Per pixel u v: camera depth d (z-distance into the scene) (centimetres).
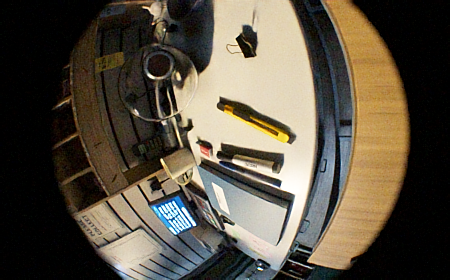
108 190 25.1
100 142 23.6
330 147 81.2
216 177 28.8
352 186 8.2
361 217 7.1
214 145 27.9
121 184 28.9
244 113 17.8
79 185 22.0
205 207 45.3
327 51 50.4
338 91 64.0
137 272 32.2
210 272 42.1
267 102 15.5
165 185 56.6
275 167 16.4
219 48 17.1
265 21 10.8
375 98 5.0
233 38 14.7
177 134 43.1
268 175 19.8
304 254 117.4
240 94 18.0
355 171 7.8
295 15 8.3
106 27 22.8
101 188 24.6
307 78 10.9
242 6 11.3
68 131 20.6
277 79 13.3
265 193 21.4
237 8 11.9
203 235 53.4
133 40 36.6
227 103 20.5
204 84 22.8
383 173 5.2
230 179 27.3
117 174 28.1
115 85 36.1
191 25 19.0
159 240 50.7
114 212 35.2
